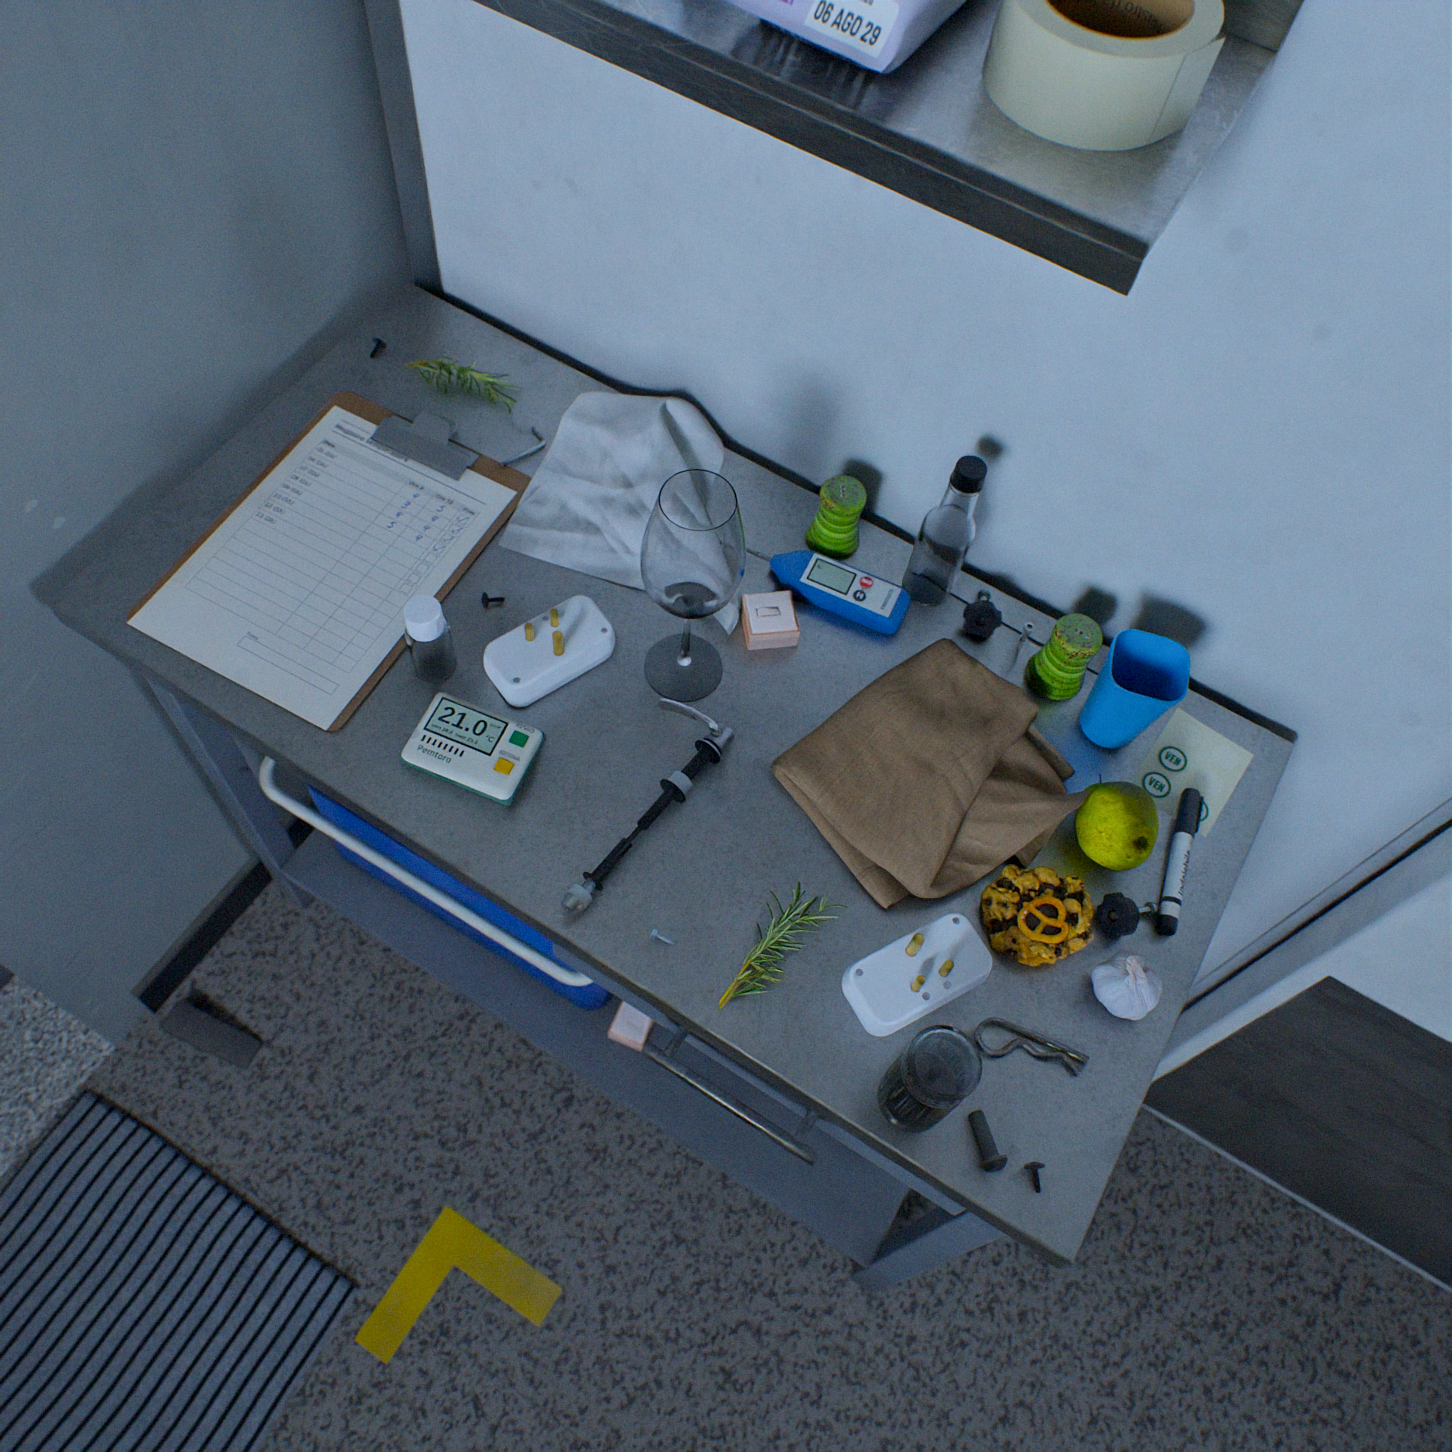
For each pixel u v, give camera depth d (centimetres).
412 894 152.5
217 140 100.9
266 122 104.5
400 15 103.6
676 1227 154.1
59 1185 151.2
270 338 118.5
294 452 115.2
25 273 91.5
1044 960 94.1
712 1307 149.9
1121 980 90.8
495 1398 143.6
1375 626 95.3
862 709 103.1
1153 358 88.5
